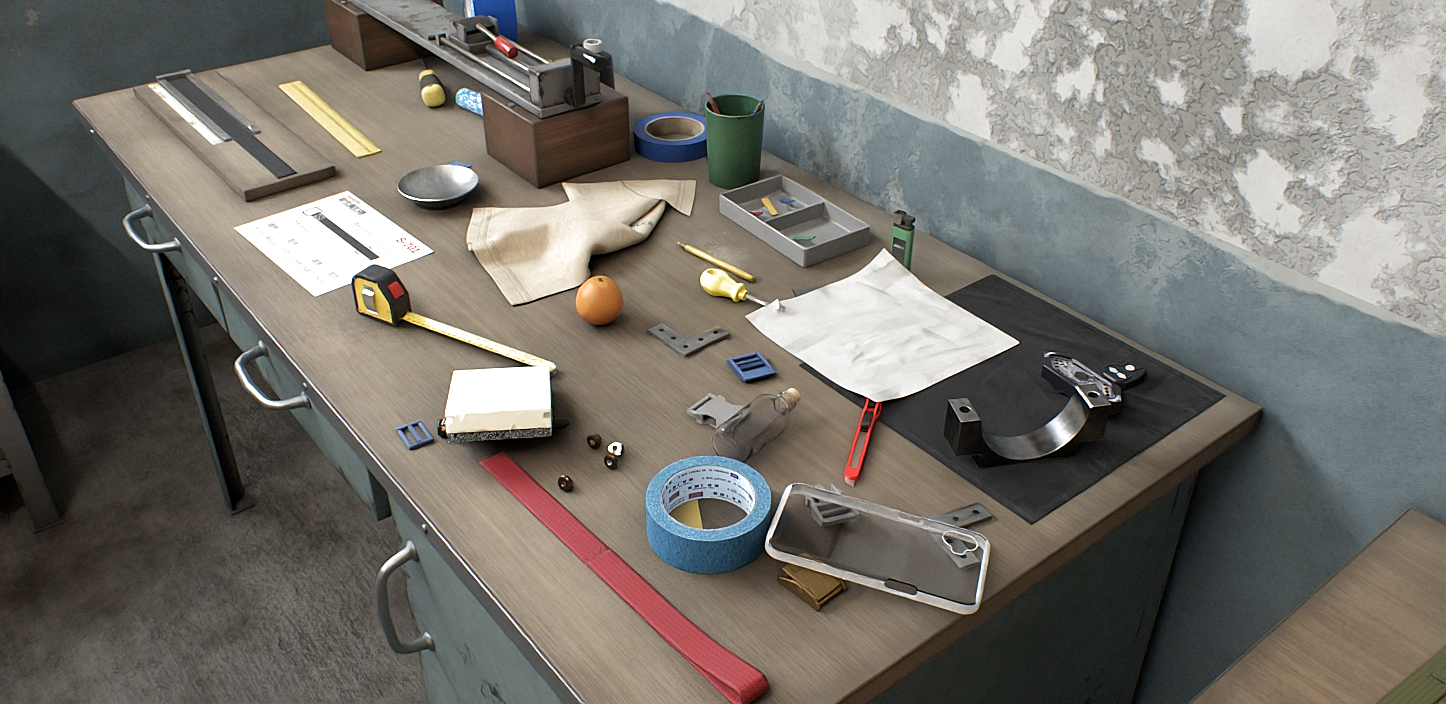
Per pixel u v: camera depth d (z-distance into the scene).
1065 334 1.226
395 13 1.751
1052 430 1.064
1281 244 1.065
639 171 1.546
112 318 2.514
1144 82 1.120
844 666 0.855
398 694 1.797
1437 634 0.913
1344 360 1.055
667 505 0.981
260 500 2.163
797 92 1.529
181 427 2.342
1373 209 0.989
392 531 2.098
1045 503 1.005
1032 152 1.256
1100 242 1.225
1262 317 1.105
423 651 1.254
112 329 2.525
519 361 1.177
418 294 1.282
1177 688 1.352
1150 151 1.140
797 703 0.827
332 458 1.286
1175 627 1.323
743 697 0.814
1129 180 1.171
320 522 2.116
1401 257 0.984
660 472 0.978
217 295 1.486
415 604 1.212
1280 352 1.103
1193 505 1.245
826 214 1.433
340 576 2.004
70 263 2.410
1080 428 1.039
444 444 1.065
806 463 1.048
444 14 1.749
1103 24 1.134
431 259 1.346
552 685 0.867
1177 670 1.343
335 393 1.128
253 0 2.415
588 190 1.483
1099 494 1.017
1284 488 1.149
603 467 1.040
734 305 1.270
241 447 2.292
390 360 1.176
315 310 1.253
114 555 2.041
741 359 1.177
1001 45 1.240
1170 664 1.348
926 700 0.996
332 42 1.910
